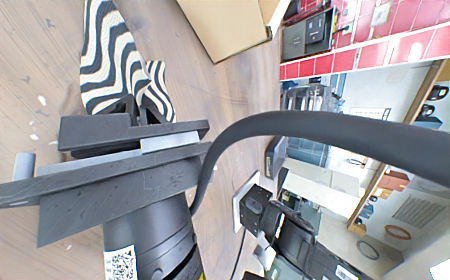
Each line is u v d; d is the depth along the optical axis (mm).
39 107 76
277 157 519
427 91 1376
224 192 271
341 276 161
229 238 335
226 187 274
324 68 1372
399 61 941
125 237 51
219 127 223
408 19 1382
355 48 1113
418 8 1301
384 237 2566
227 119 235
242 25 116
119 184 53
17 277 78
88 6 71
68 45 81
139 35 113
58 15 75
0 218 70
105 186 50
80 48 86
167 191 63
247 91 270
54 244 91
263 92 329
